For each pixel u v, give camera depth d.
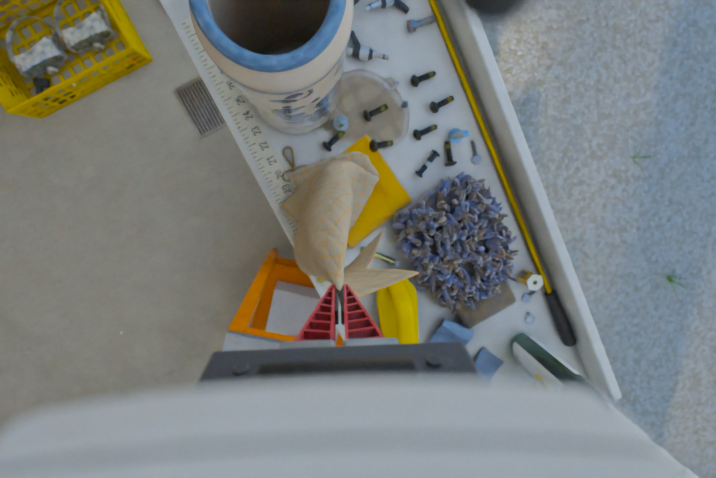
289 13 0.437
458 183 0.587
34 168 1.403
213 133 1.431
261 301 1.410
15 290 1.477
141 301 1.525
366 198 0.596
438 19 0.568
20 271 1.465
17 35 1.321
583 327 0.629
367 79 0.581
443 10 0.573
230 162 1.455
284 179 0.595
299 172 0.593
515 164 0.586
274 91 0.287
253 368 0.139
